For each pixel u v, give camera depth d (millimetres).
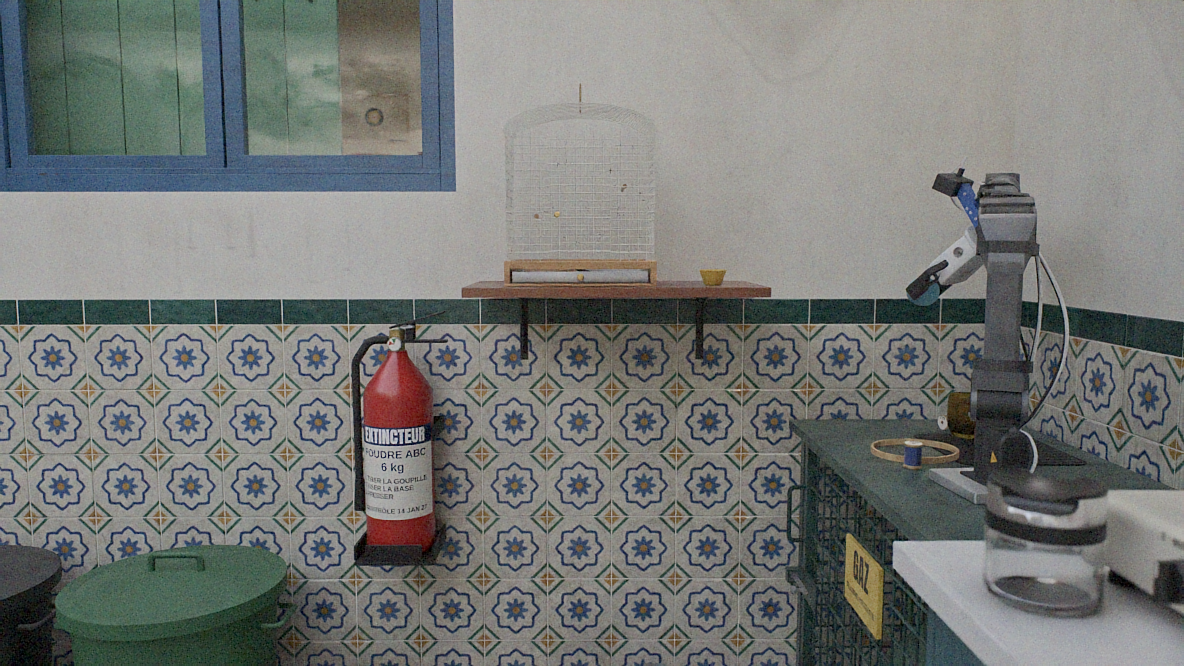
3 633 1718
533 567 2064
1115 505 824
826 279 2001
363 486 1944
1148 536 771
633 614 2077
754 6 1940
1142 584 781
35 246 1986
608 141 1968
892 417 2032
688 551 2062
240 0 2032
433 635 2080
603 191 1979
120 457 2033
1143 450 1512
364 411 1896
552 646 2084
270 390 2022
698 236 1990
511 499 2048
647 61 1951
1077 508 754
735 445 2037
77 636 1645
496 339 2009
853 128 1967
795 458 2041
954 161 1976
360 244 1989
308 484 2042
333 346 2010
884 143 1971
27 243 1985
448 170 2047
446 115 2034
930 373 2022
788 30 1945
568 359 2015
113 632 1579
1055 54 1798
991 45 1950
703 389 2026
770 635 2084
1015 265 1342
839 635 2084
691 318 2006
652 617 2078
